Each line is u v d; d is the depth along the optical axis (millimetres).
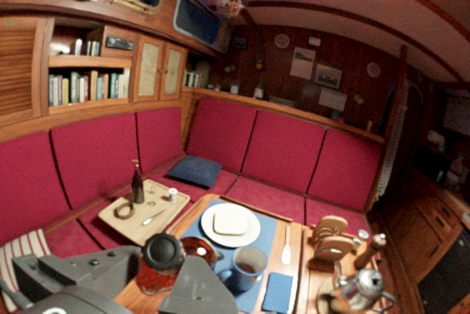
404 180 1233
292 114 1388
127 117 979
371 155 1110
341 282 278
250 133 1469
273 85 1683
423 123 1072
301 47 1463
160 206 843
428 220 702
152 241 109
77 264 65
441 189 656
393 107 985
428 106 998
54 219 557
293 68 1554
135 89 1029
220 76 1875
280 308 268
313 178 1290
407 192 1126
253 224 532
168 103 1398
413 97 1196
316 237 498
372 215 1542
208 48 1468
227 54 1773
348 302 217
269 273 373
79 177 707
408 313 374
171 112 1381
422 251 635
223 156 1534
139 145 1124
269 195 1231
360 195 1139
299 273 372
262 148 1418
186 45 1357
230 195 1180
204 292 74
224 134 1523
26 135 427
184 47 1330
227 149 1517
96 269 69
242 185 1324
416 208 920
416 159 1144
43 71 443
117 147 933
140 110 1132
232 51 1743
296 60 1520
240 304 282
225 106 1529
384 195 1514
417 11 376
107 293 64
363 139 1189
